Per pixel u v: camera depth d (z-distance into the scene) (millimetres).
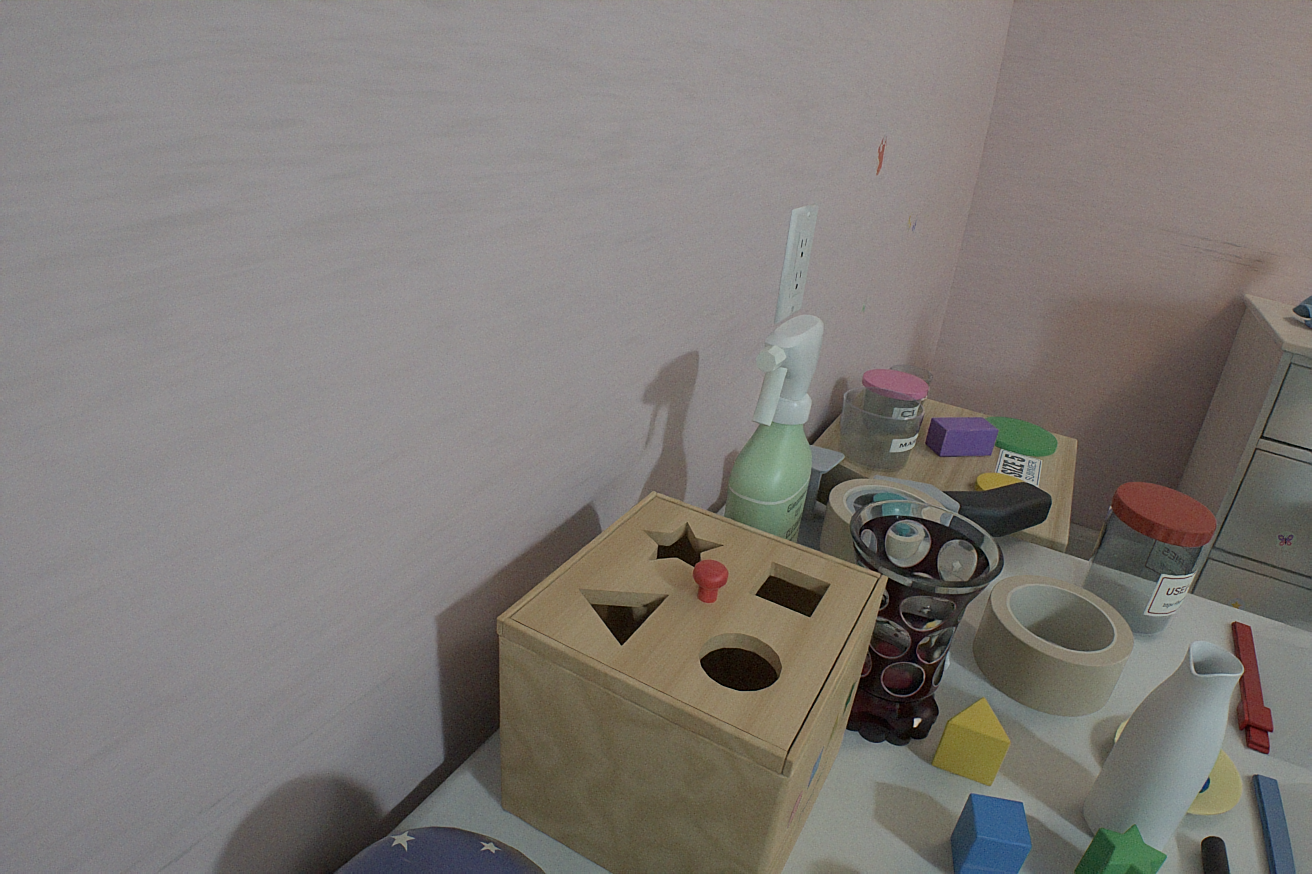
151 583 255
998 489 710
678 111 486
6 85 175
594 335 472
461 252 349
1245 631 599
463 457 392
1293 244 1557
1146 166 1661
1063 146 1735
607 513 559
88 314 213
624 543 423
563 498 495
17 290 193
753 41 553
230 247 249
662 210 504
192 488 260
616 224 459
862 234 993
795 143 686
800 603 440
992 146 1813
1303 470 1320
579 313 450
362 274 302
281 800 339
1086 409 1900
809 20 635
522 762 386
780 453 513
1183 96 1576
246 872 329
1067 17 1639
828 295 929
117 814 261
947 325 2007
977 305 1953
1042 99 1724
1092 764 470
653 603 388
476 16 314
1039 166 1775
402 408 343
